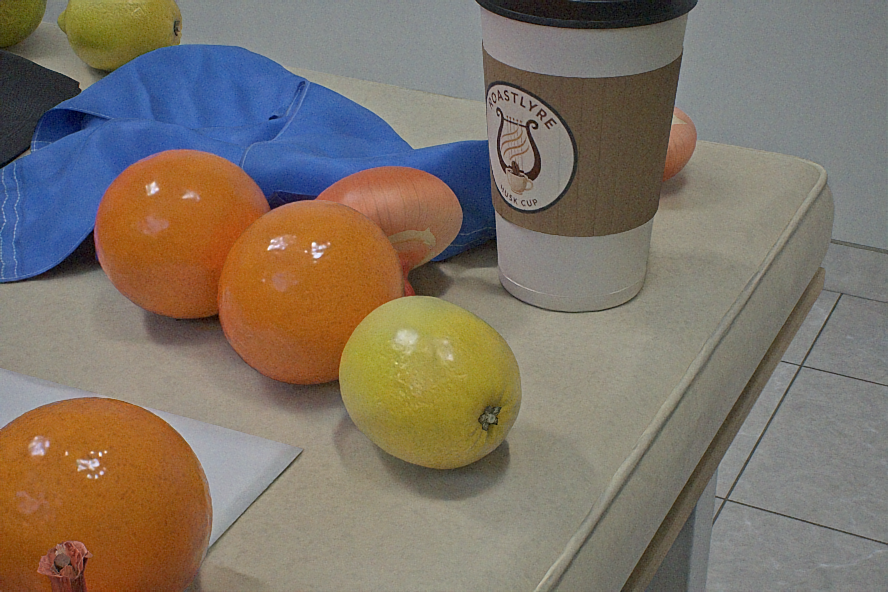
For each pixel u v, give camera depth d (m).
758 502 1.699
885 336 2.037
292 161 0.687
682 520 0.663
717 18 2.062
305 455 0.560
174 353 0.627
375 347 0.529
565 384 0.607
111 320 0.651
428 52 2.292
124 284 0.619
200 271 0.609
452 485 0.544
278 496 0.537
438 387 0.514
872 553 1.619
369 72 2.356
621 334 0.644
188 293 0.614
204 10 2.450
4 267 0.691
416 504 0.533
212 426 0.575
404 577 0.497
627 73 0.600
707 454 0.694
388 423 0.523
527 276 0.658
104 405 0.451
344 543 0.513
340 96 0.772
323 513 0.528
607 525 0.548
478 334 0.528
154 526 0.435
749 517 1.674
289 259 0.563
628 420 0.590
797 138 2.084
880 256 2.094
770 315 0.718
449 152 0.691
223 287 0.581
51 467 0.430
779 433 1.825
